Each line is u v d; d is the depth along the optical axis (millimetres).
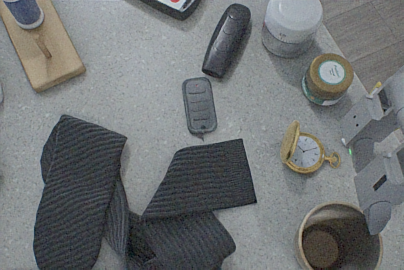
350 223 434
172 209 446
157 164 482
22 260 446
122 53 527
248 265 448
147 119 499
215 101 508
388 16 1626
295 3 480
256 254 452
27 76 499
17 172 476
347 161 486
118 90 511
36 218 454
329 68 479
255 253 452
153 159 484
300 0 481
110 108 503
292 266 448
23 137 490
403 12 1633
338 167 484
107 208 450
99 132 469
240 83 516
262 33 525
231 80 517
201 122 490
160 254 421
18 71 517
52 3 532
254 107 506
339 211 427
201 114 493
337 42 1586
